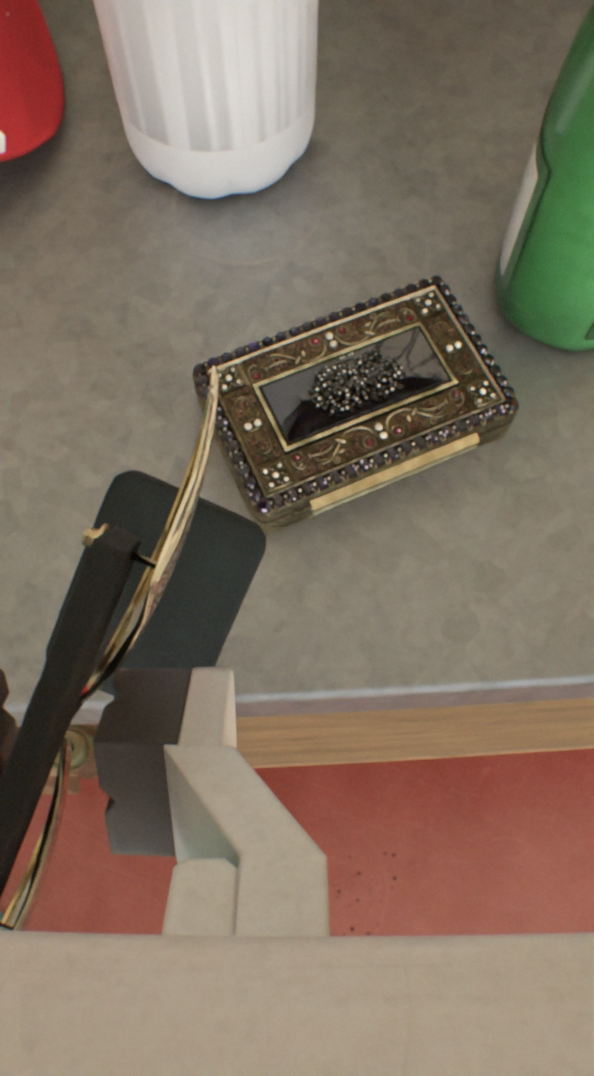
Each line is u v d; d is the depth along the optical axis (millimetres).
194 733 88
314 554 237
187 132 247
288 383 235
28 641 229
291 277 270
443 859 959
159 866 958
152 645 155
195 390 245
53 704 78
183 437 250
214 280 270
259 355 240
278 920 64
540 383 256
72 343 262
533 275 234
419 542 238
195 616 154
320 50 307
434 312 245
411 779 990
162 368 258
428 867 956
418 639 229
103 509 150
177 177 267
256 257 273
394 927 934
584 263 219
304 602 232
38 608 232
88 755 707
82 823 974
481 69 304
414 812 977
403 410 234
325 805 981
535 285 237
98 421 252
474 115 295
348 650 228
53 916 938
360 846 965
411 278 270
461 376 238
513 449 248
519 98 299
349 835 969
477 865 956
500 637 229
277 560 237
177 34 214
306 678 225
